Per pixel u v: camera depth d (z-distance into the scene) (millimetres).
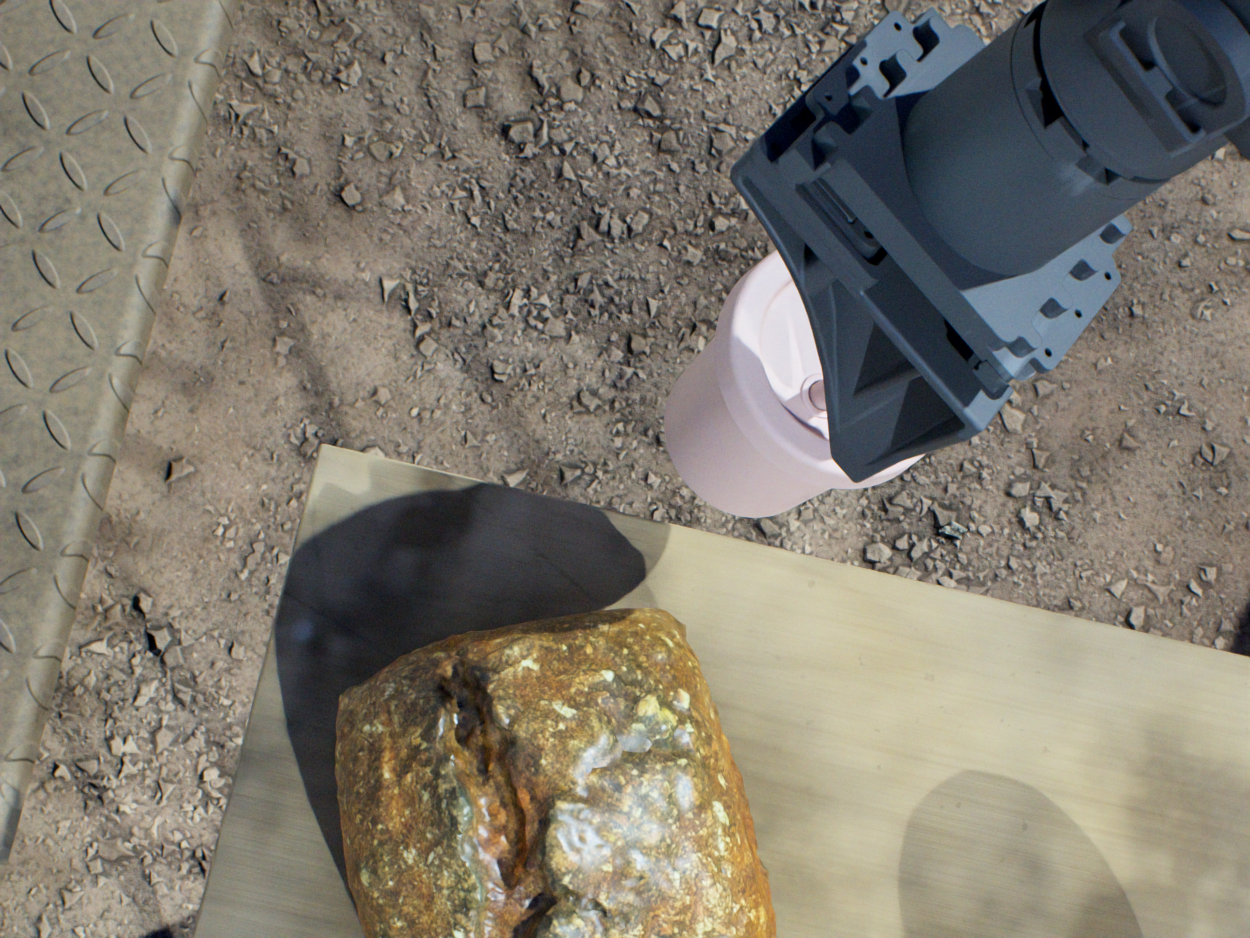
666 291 1742
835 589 902
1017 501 1730
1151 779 896
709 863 819
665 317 1740
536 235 1745
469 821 799
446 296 1737
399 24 1761
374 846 818
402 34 1761
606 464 1725
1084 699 899
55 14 1337
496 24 1763
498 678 821
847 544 1723
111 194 1325
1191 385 1744
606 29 1765
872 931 886
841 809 891
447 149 1751
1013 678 899
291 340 1729
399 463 903
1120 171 596
